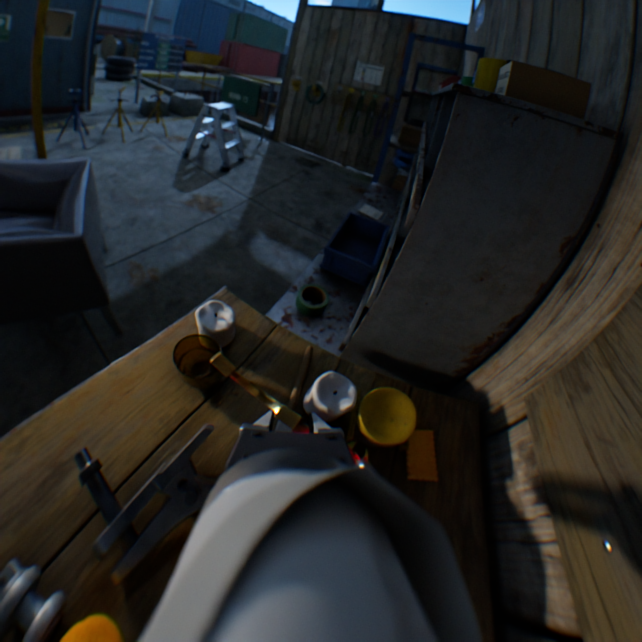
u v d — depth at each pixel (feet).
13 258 1.067
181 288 3.506
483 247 0.966
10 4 5.248
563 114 0.770
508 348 0.787
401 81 5.442
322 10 12.089
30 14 6.304
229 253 4.887
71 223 1.819
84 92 10.002
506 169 0.922
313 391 0.670
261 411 0.610
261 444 0.180
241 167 9.638
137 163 7.468
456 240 1.035
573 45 1.234
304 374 0.850
